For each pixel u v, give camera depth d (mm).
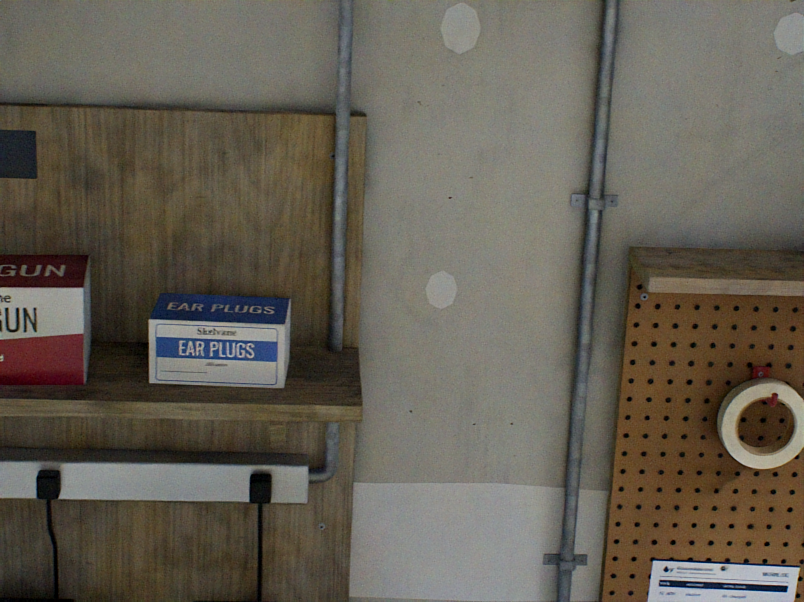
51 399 1929
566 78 2064
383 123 2071
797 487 2224
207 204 2071
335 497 2202
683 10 2045
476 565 2264
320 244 2094
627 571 2251
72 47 2024
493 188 2103
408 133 2076
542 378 2185
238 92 2050
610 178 2106
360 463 2210
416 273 2133
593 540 2261
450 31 2039
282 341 1971
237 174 2061
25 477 2127
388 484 2221
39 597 2226
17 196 2057
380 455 2208
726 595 2268
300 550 2223
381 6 2026
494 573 2269
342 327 2113
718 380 2172
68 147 2041
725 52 2064
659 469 2207
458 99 2066
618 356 2181
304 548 2222
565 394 2194
